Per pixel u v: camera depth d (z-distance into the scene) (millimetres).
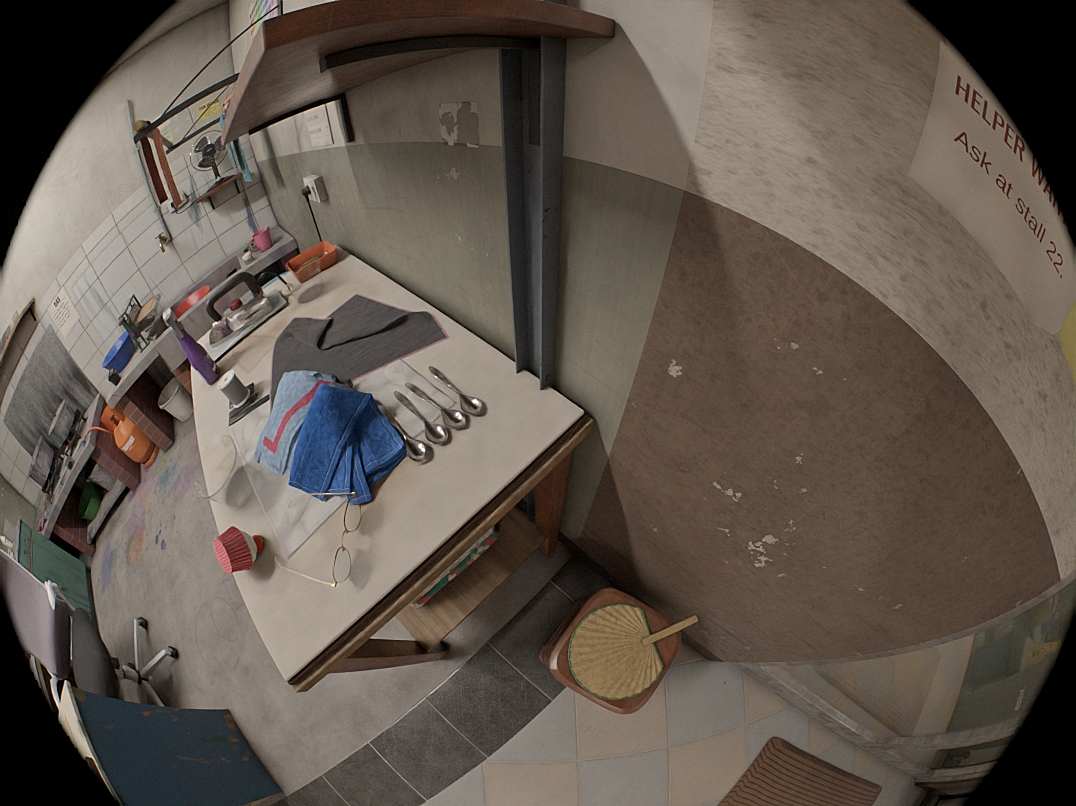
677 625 670
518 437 508
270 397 549
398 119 369
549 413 532
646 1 105
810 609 416
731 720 804
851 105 83
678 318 324
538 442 503
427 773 719
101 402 968
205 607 925
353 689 869
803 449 296
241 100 98
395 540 418
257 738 653
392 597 388
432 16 80
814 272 193
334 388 450
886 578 265
